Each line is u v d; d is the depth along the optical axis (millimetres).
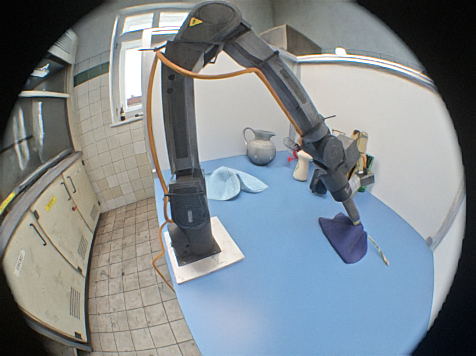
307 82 654
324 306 195
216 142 761
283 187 561
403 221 352
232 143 808
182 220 221
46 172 436
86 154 1050
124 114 1122
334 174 250
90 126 929
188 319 193
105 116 982
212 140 744
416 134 198
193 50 95
